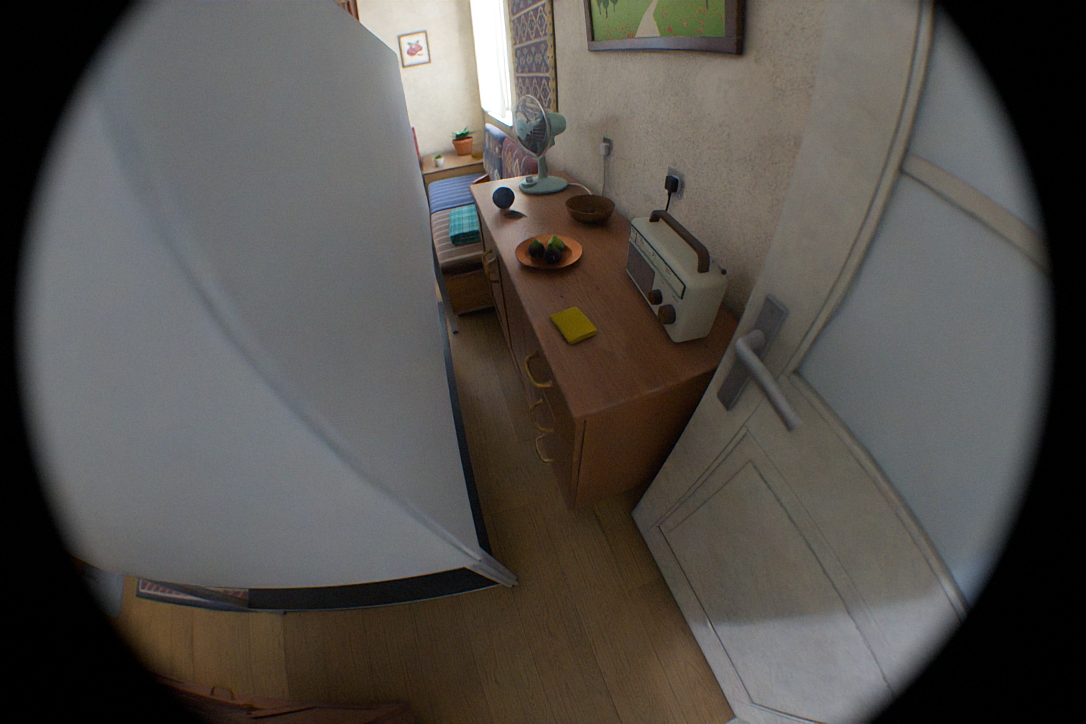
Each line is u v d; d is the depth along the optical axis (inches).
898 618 6.93
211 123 3.22
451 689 27.42
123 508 5.48
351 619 33.48
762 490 18.04
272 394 4.69
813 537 13.85
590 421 24.89
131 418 3.79
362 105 14.18
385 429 9.46
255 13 3.81
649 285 28.93
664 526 34.88
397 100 31.66
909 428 8.65
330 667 27.46
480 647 32.03
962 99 3.77
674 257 24.82
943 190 5.68
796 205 11.94
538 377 36.80
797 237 12.44
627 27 28.00
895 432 9.36
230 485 6.04
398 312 15.58
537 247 36.12
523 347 42.74
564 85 49.19
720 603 24.21
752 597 19.38
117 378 3.22
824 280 11.63
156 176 2.26
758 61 17.04
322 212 7.95
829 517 12.55
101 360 2.89
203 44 2.59
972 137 4.02
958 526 5.62
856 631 9.30
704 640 27.82
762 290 15.47
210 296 3.52
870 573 9.39
